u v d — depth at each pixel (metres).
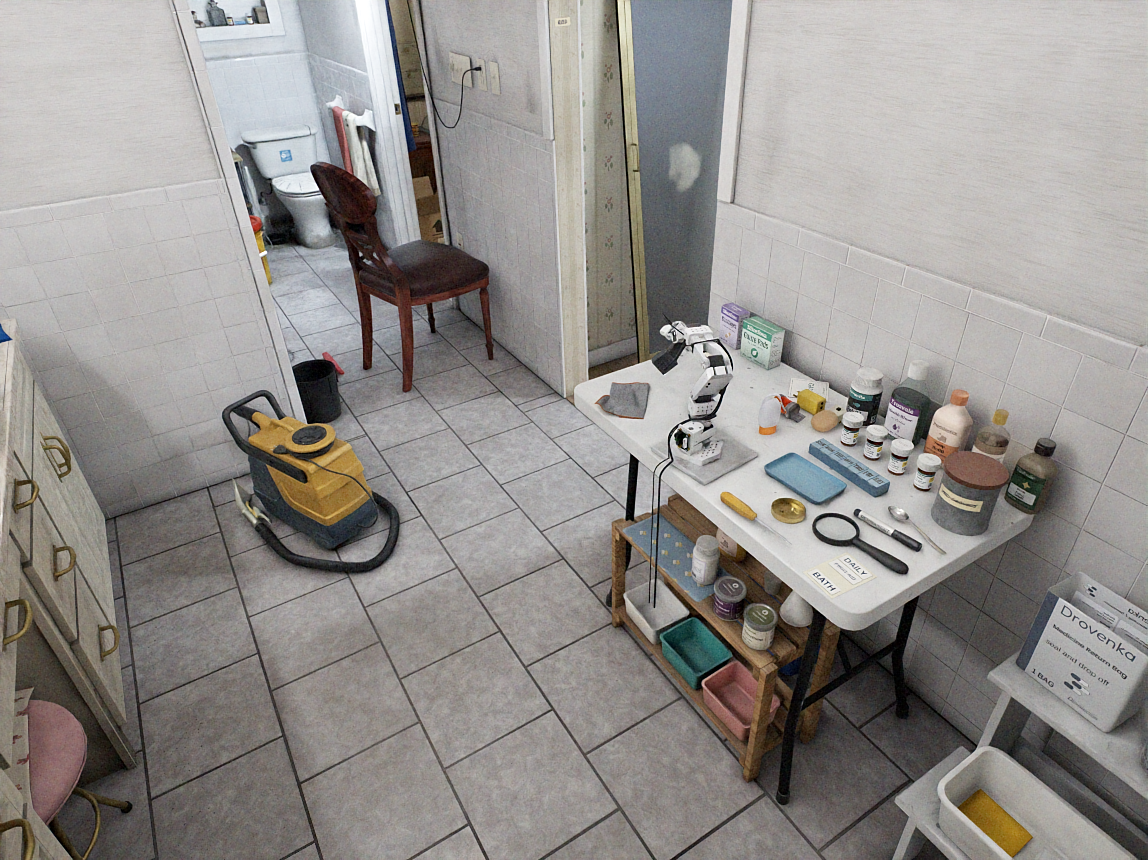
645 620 1.975
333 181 2.885
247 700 1.989
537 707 1.942
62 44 2.006
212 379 2.613
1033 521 1.498
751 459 1.593
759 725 1.631
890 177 1.543
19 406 1.885
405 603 2.263
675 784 1.755
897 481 1.515
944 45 1.366
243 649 2.135
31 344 2.278
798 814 1.687
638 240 3.091
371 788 1.770
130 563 2.455
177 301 2.437
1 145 2.036
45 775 1.337
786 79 1.694
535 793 1.746
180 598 2.312
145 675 2.070
